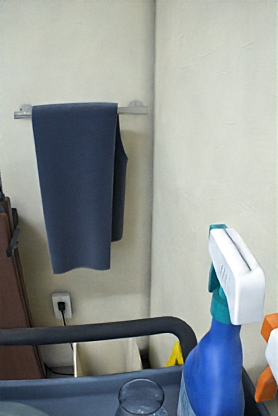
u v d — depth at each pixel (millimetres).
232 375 265
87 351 1259
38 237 1164
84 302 1311
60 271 1051
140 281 1321
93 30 932
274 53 361
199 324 720
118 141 995
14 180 1068
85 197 996
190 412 289
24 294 1073
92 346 1254
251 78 425
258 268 228
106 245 1048
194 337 441
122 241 1234
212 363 269
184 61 706
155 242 1170
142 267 1296
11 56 914
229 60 485
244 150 469
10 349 1096
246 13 410
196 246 719
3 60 913
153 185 1144
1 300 1008
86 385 387
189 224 761
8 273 975
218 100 545
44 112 883
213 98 566
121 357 1302
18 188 1081
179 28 717
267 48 374
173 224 906
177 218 862
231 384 264
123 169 1033
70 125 909
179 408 341
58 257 1033
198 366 292
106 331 430
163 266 1063
